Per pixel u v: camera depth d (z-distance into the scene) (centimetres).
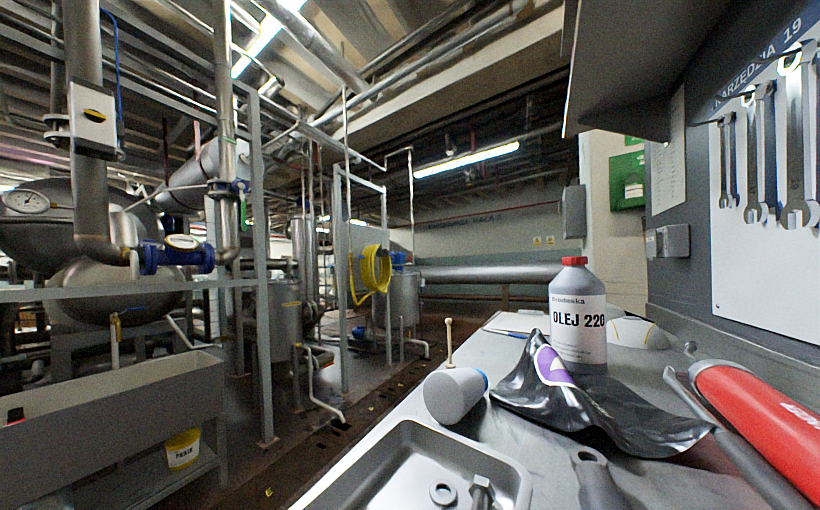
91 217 86.1
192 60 119.5
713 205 46.0
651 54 51.7
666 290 67.6
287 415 174.6
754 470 17.4
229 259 123.9
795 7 31.5
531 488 17.2
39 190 226.9
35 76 220.7
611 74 56.8
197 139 224.1
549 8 174.4
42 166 338.5
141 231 282.7
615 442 23.2
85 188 85.2
